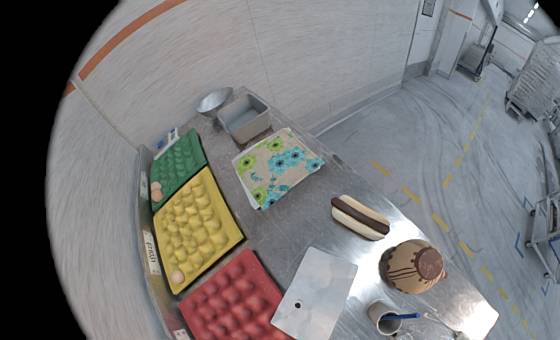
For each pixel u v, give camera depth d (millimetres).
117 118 348
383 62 1495
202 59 538
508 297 808
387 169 1496
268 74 890
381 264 346
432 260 238
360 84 1565
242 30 556
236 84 795
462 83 2535
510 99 2069
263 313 284
